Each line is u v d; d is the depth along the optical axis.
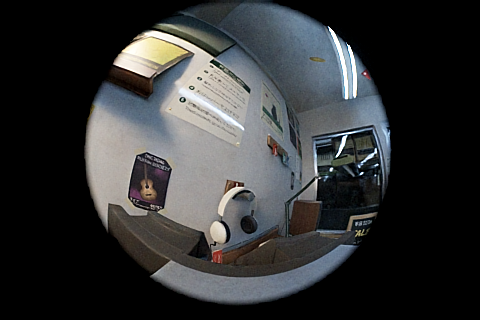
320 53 0.420
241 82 0.452
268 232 0.460
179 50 0.197
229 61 0.417
